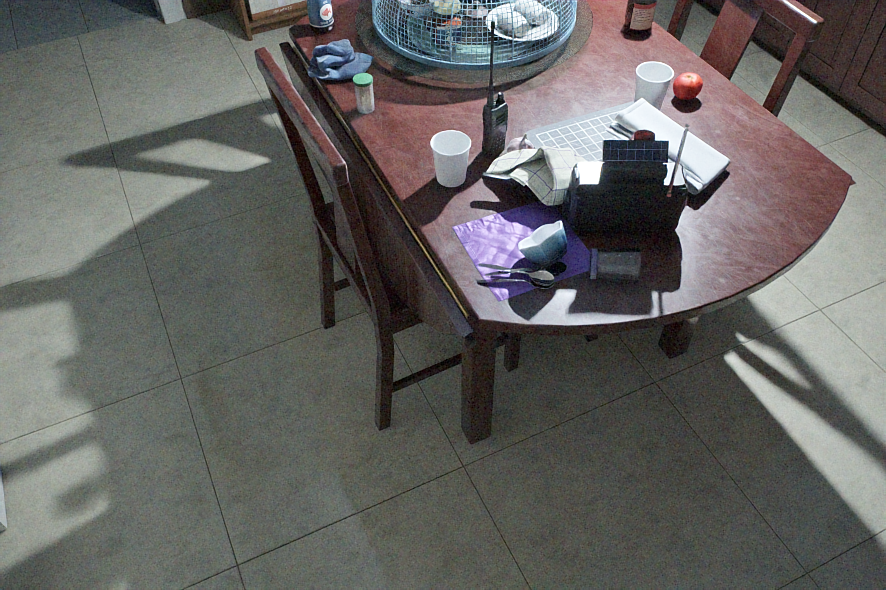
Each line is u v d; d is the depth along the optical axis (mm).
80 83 3166
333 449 2029
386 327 1762
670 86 1781
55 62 3273
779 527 1870
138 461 2014
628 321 1325
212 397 2142
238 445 2041
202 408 2119
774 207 1507
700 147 1568
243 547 1856
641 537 1859
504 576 1801
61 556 1848
